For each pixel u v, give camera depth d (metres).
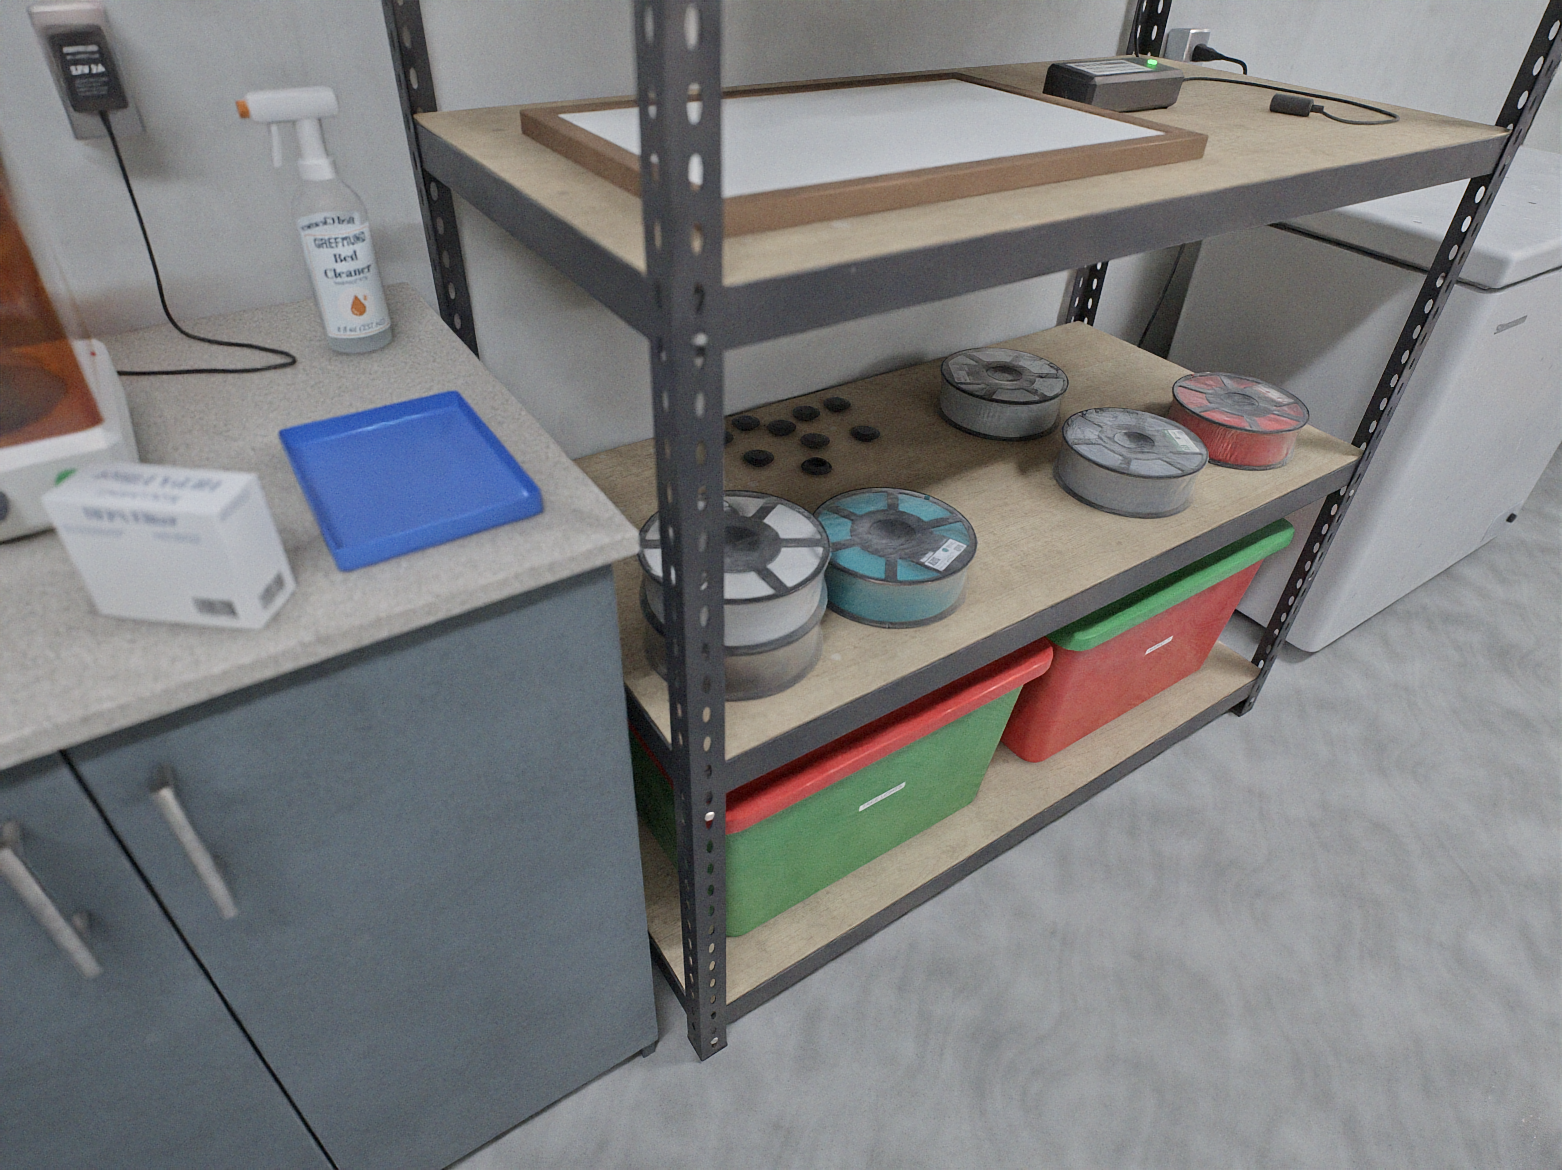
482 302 1.160
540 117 0.886
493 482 0.733
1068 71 1.086
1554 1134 1.174
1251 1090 1.210
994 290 1.675
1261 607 1.906
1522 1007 1.311
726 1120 1.162
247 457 0.755
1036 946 1.368
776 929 1.267
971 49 1.371
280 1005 0.760
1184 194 0.838
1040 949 1.364
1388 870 1.493
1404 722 1.765
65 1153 0.712
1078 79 1.074
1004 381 1.436
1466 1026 1.287
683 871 0.997
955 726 1.242
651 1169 1.114
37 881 0.542
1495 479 1.943
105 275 0.926
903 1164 1.128
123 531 0.548
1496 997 1.323
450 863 0.786
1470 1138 1.168
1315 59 1.847
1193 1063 1.237
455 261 1.097
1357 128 1.112
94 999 0.652
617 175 0.776
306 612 0.604
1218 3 1.610
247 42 0.892
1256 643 1.936
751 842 1.107
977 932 1.383
